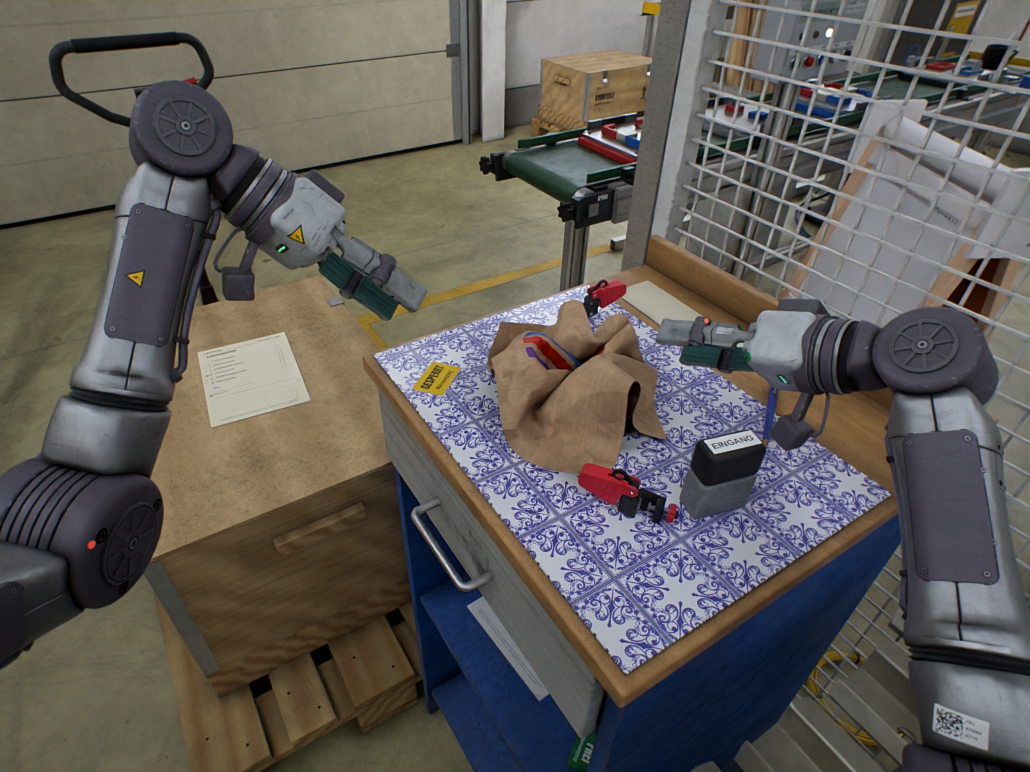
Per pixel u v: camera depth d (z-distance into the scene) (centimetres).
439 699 137.4
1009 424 226.8
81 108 340.3
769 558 56.7
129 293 45.5
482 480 64.2
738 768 120.6
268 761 127.2
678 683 58.0
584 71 422.1
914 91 227.5
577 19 485.4
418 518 72.0
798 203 387.4
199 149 45.9
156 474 119.5
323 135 416.5
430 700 142.1
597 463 65.3
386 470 123.2
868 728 53.4
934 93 213.4
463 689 139.1
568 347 72.6
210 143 46.3
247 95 379.3
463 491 64.0
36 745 140.9
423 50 420.4
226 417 132.2
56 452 44.0
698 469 57.2
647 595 53.7
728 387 76.2
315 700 134.7
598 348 73.7
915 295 147.5
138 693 149.7
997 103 227.9
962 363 42.6
